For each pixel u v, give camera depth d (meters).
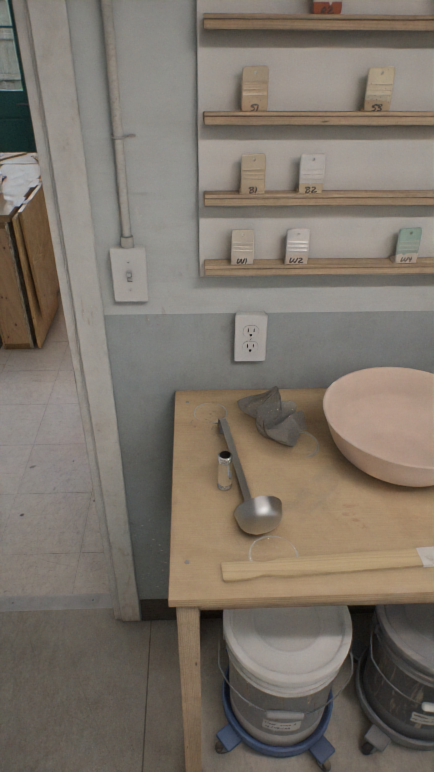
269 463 1.118
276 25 0.858
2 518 2.188
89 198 1.051
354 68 0.942
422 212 1.089
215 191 1.041
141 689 1.657
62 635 1.793
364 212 1.084
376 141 1.010
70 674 1.691
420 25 0.866
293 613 1.376
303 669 1.263
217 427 1.209
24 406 2.777
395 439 1.161
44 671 1.698
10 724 1.575
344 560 0.921
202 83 0.945
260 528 0.930
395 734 1.466
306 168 0.998
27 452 2.501
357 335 1.259
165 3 0.891
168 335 1.238
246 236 1.066
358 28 0.865
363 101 0.972
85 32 0.909
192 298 1.189
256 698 1.347
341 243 1.118
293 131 0.995
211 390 1.321
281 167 1.029
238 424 1.218
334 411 1.138
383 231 1.107
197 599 0.868
